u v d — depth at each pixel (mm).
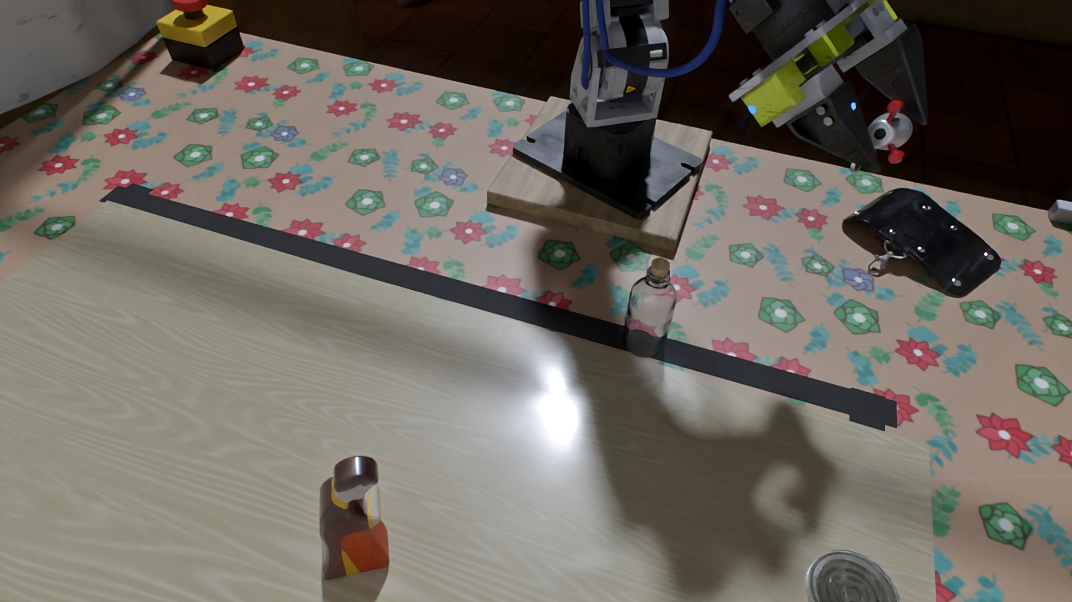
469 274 660
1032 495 519
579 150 760
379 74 910
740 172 786
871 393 578
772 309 641
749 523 494
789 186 771
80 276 639
